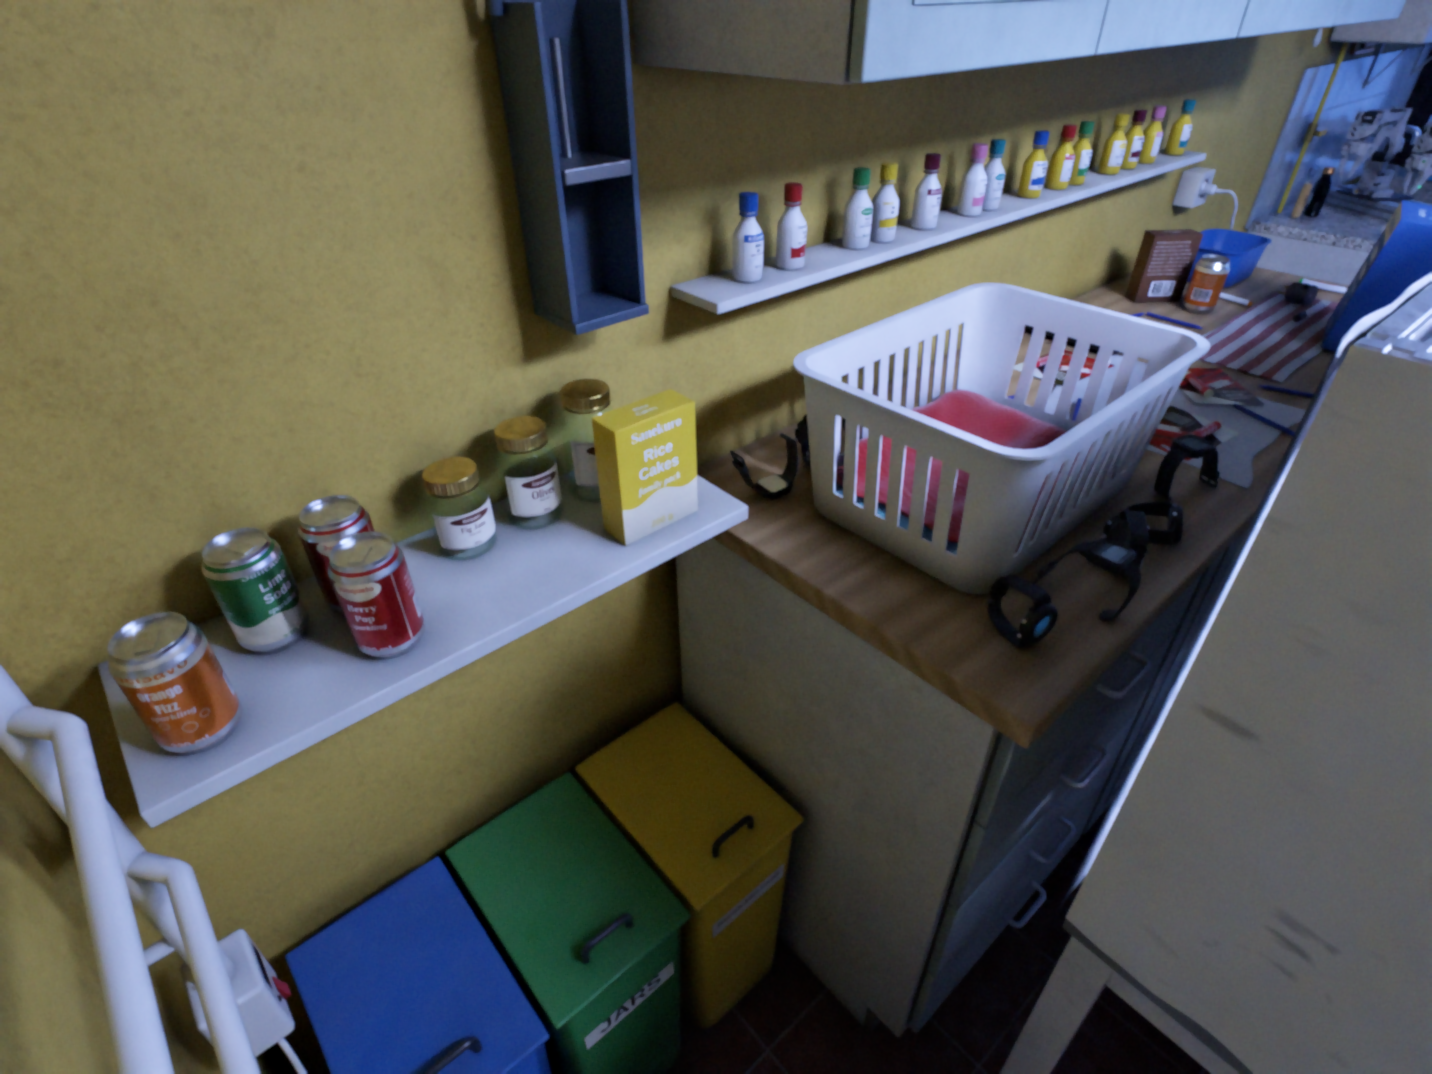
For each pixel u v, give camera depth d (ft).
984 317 4.008
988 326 4.029
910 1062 4.304
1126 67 4.958
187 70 1.958
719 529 3.071
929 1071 4.268
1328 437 1.470
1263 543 1.635
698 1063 4.310
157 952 2.259
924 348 3.783
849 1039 4.400
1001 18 2.354
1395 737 1.586
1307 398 4.458
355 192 2.332
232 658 2.444
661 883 3.558
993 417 3.854
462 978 3.226
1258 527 1.779
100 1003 2.073
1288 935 1.959
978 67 2.385
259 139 2.119
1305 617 1.624
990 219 4.129
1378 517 1.455
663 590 4.163
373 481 2.780
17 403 2.024
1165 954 2.279
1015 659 2.771
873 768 3.332
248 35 2.007
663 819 3.830
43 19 1.756
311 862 3.368
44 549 2.206
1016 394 4.064
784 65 2.255
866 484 3.174
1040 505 2.862
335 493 2.706
